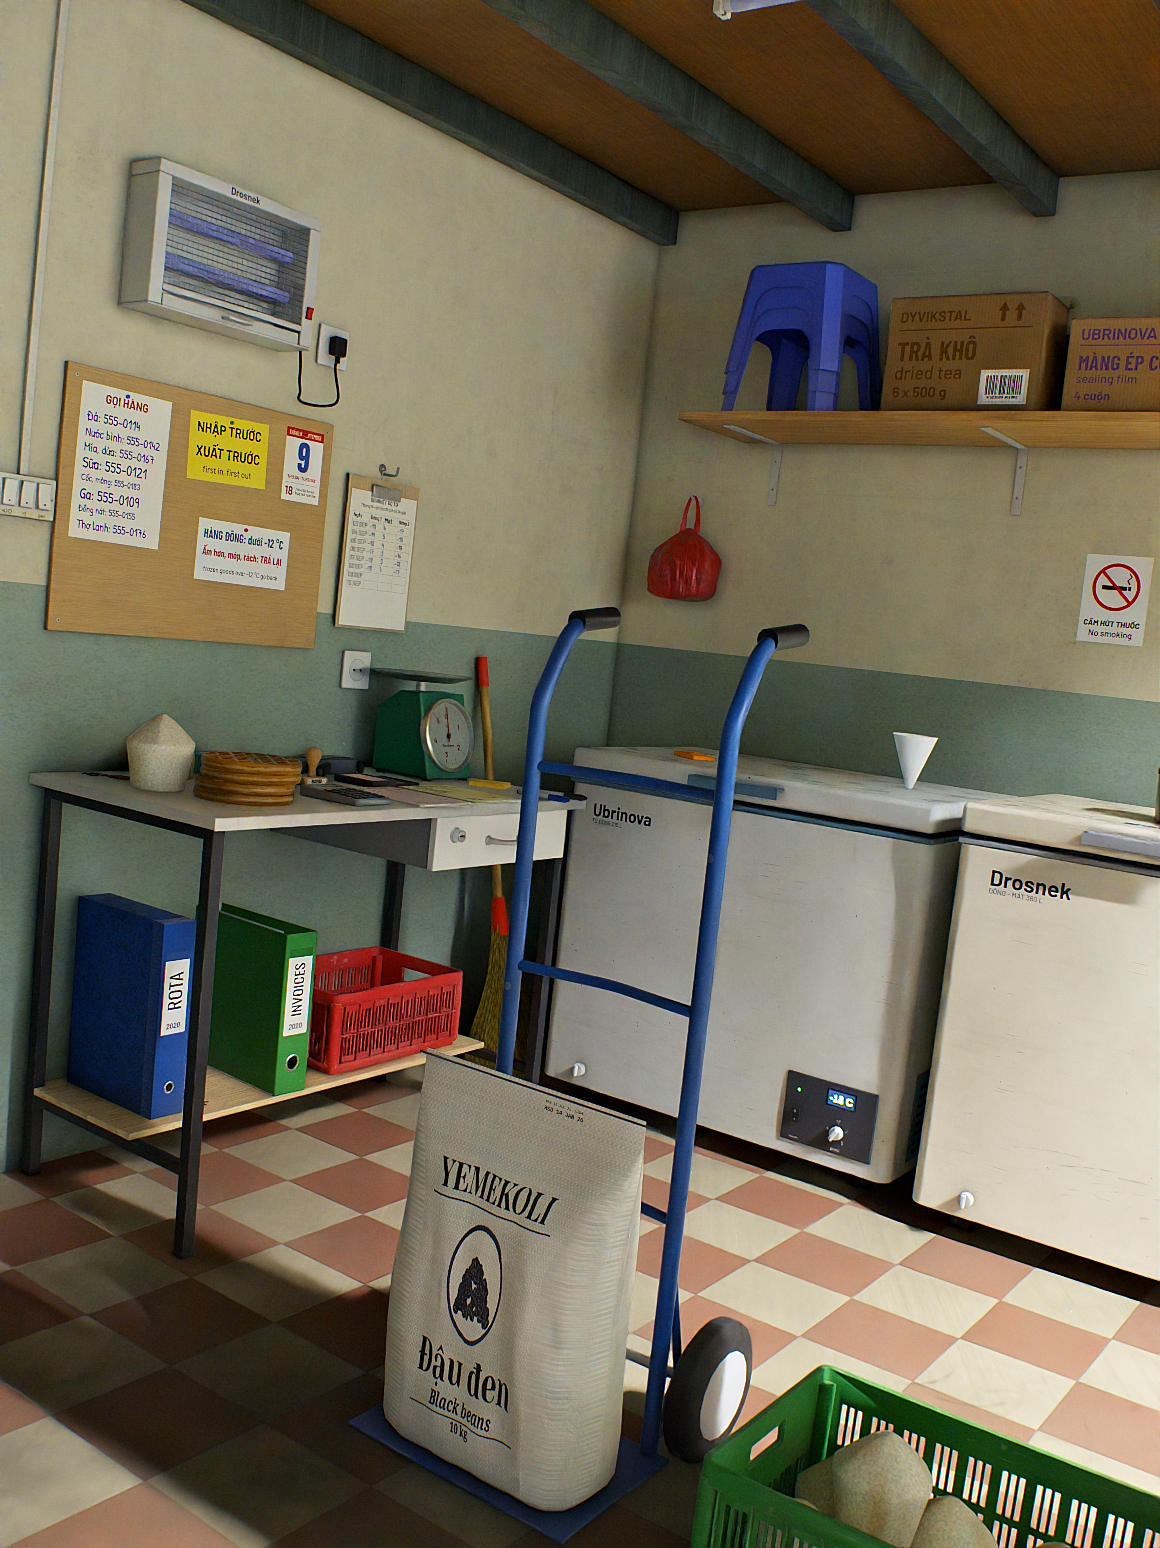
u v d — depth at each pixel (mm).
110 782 2552
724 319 3798
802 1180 3053
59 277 2471
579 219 3614
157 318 2648
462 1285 1827
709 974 1849
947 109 2722
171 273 2650
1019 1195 2704
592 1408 1763
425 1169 1891
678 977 3197
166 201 2520
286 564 2979
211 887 2317
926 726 3487
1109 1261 2604
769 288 3382
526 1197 1795
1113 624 3216
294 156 2849
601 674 3982
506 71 2999
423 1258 1868
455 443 3363
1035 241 3300
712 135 3014
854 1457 1616
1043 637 3313
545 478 3656
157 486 2690
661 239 3840
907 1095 2933
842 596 3613
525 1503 1787
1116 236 3190
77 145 2458
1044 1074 2673
